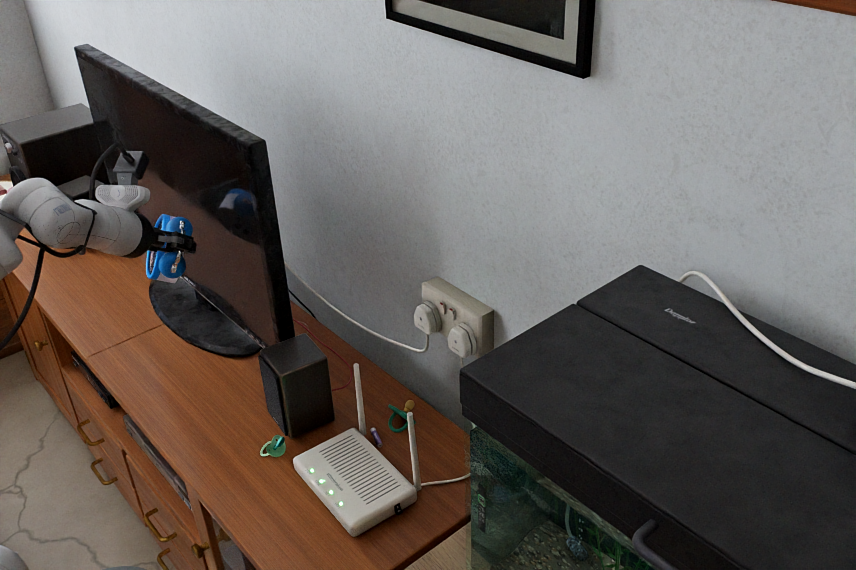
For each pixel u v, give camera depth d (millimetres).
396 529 1295
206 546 1526
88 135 2107
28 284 1938
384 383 1592
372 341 1786
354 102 1488
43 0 2645
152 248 1376
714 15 888
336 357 1665
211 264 1620
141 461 1791
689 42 924
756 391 829
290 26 1558
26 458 2337
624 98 1022
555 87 1103
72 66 2673
